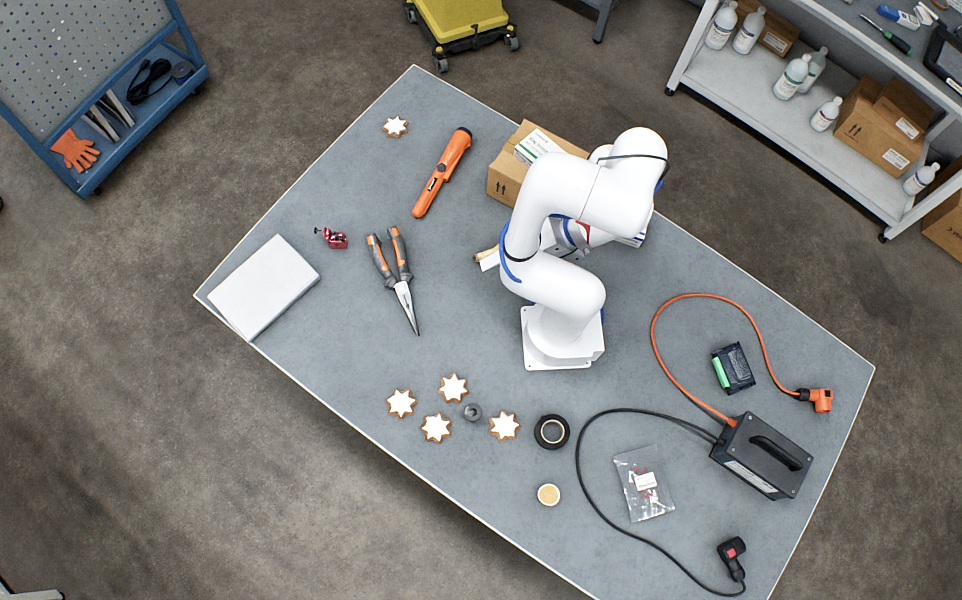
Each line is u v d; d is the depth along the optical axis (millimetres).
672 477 1098
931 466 1899
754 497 1090
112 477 1752
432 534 1766
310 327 1162
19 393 1817
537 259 923
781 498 1053
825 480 1105
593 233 1010
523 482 1083
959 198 2016
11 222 2040
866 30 1572
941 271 2187
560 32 2468
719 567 1042
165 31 1846
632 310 1209
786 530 1069
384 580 1710
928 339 2075
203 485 1770
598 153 921
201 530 1721
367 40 2400
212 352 1918
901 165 2067
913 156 1997
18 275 1967
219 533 1723
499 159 1185
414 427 1107
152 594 1637
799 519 1077
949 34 1584
